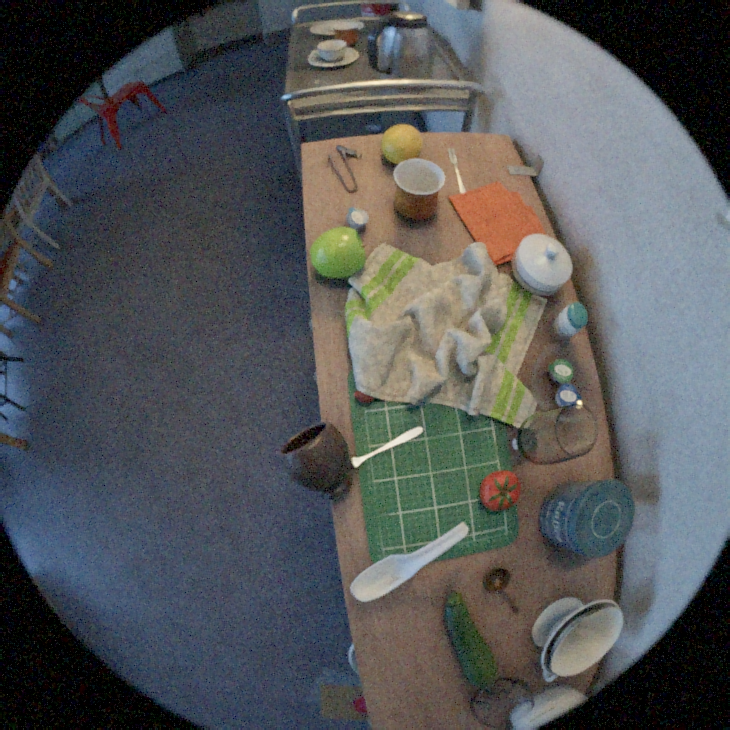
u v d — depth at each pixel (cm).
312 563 130.6
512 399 54.1
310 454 46.0
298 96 66.2
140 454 141.0
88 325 156.6
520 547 50.6
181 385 148.2
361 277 60.3
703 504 29.8
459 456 54.1
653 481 43.5
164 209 172.1
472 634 44.0
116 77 168.1
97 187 182.6
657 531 40.5
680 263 33.8
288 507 136.1
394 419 55.6
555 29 32.4
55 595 115.9
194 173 177.8
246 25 205.7
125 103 214.5
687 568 28.9
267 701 111.3
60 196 163.6
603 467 53.1
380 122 137.6
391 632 47.7
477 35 65.0
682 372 36.9
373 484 53.4
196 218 169.2
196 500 136.5
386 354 54.5
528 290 57.3
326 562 130.7
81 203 180.3
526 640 46.1
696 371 33.7
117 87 186.1
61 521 131.2
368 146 69.3
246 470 139.6
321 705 111.5
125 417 145.0
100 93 176.6
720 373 28.4
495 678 40.5
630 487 50.0
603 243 51.4
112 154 191.2
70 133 204.7
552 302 60.2
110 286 161.6
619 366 52.8
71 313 158.9
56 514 132.0
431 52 67.1
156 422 144.4
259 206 169.3
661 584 35.0
